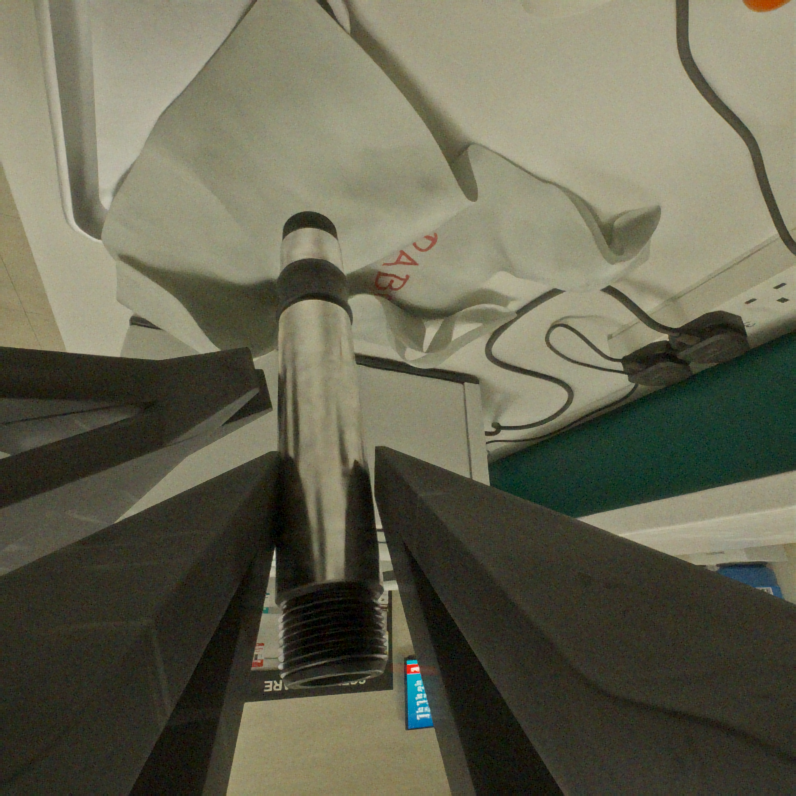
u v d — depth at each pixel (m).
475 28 0.231
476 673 0.052
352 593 0.064
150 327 0.445
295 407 0.083
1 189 1.368
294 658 0.059
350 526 0.069
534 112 0.271
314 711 2.968
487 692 0.051
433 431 0.517
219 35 0.228
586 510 0.702
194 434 0.088
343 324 0.099
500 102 0.265
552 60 0.245
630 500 0.637
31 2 0.218
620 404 0.673
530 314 0.459
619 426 0.675
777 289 0.375
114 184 0.306
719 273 0.400
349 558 0.066
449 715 0.050
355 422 0.084
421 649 0.059
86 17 0.220
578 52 0.242
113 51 0.234
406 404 0.517
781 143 0.292
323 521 0.068
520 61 0.245
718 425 0.548
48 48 0.218
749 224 0.354
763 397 0.510
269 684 2.882
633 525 0.495
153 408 0.089
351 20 0.227
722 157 0.300
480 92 0.259
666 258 0.388
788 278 0.362
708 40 0.237
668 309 0.437
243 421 0.095
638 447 0.640
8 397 0.084
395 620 3.395
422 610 0.058
